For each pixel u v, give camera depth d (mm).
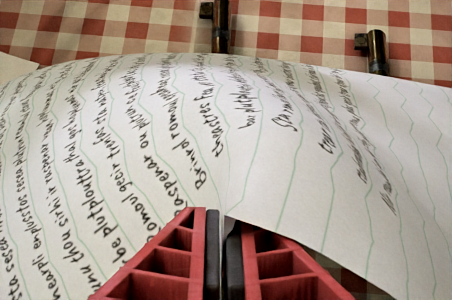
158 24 370
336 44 367
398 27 372
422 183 198
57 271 174
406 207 167
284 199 137
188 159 165
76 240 174
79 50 362
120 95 195
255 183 139
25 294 176
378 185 161
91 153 184
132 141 176
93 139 187
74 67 255
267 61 255
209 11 368
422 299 139
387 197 160
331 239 135
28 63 355
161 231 135
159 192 167
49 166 191
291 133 151
